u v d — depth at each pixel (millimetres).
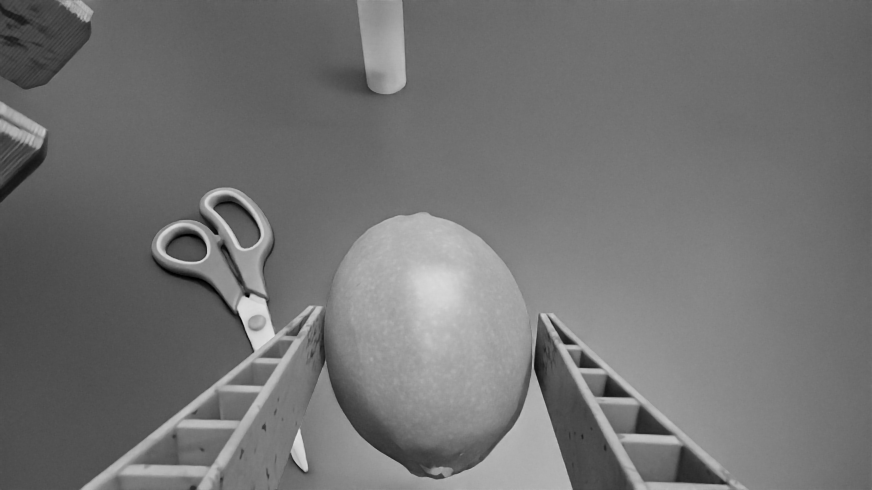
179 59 496
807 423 303
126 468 78
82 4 84
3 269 367
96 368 325
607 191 401
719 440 298
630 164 416
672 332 335
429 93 467
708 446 296
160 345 333
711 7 535
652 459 89
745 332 335
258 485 95
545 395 134
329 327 138
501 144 430
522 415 306
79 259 371
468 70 484
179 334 337
